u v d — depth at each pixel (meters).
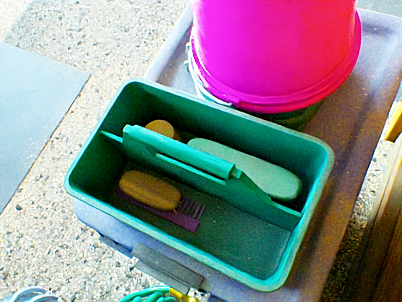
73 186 0.583
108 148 0.644
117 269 1.401
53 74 1.845
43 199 1.581
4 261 1.506
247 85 0.554
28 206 1.584
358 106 0.667
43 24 2.003
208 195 0.650
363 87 0.679
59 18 1.989
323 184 0.500
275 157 0.617
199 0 0.483
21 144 1.715
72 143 1.665
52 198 1.576
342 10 0.471
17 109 1.802
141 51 1.794
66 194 1.570
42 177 1.622
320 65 0.526
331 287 1.231
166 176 0.675
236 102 0.574
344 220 0.582
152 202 0.623
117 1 1.960
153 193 0.630
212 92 0.609
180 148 0.483
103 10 1.954
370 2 1.639
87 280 1.408
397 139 1.326
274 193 0.564
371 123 0.635
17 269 1.482
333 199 0.599
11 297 1.239
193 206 0.646
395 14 1.590
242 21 0.454
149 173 0.693
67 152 1.650
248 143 0.621
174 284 0.597
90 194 0.620
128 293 1.358
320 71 0.536
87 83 1.785
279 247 0.596
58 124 1.719
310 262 0.568
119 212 0.545
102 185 0.662
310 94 0.553
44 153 1.676
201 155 0.473
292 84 0.540
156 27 1.835
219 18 0.472
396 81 0.656
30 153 1.685
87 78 1.791
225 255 0.607
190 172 0.560
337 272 1.245
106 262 1.420
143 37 1.822
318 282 0.555
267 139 0.579
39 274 1.455
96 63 1.822
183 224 0.635
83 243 1.469
